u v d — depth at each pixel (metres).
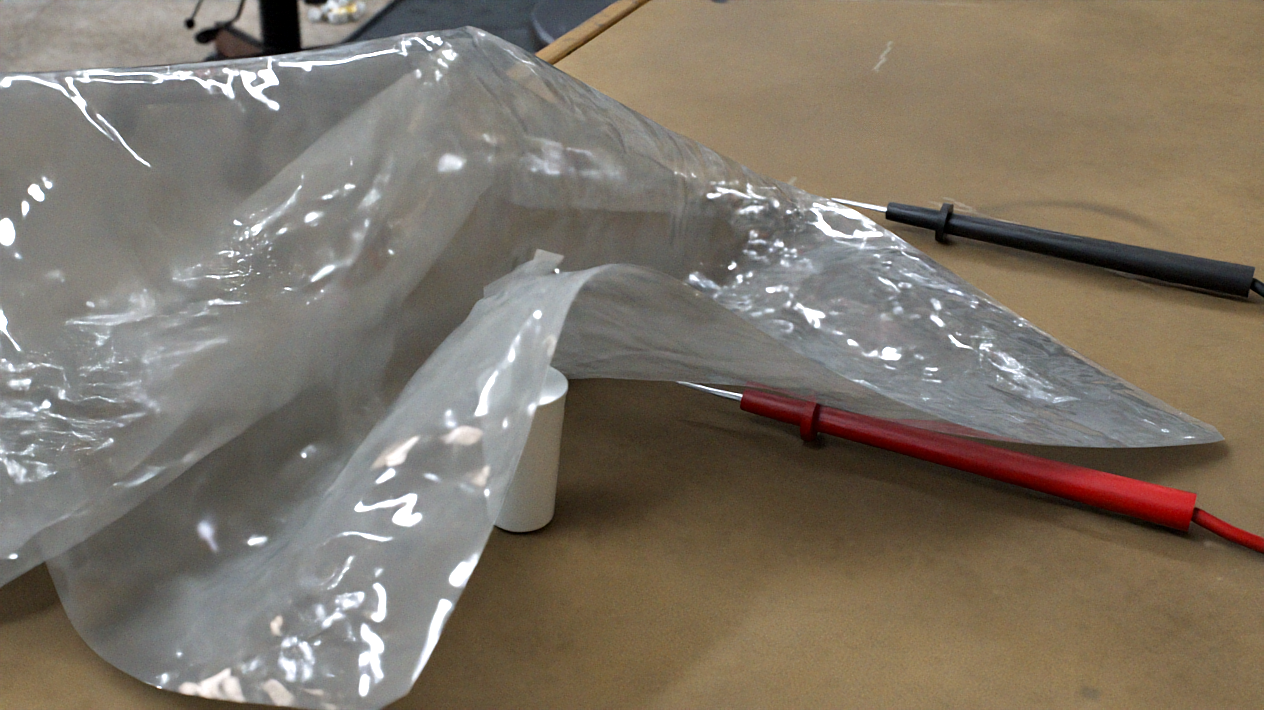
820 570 0.384
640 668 0.351
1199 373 0.476
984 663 0.358
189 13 3.594
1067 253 0.530
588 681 0.346
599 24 0.735
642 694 0.344
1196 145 0.632
